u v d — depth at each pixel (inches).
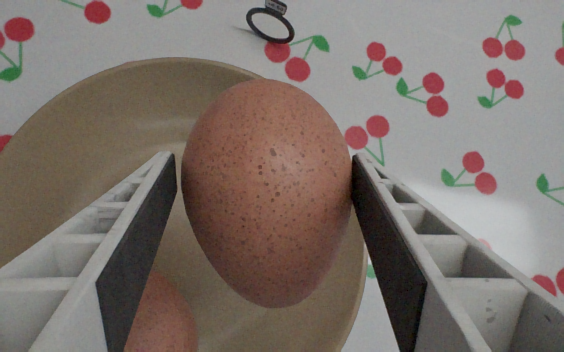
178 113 11.72
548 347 3.08
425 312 3.33
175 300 9.50
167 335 8.85
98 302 3.32
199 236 5.47
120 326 3.71
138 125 11.56
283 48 13.28
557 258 13.25
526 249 13.17
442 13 14.30
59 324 2.77
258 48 13.16
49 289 3.11
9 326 3.25
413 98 13.58
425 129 13.44
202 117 5.49
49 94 12.02
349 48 13.59
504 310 3.25
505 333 3.35
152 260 4.71
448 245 3.75
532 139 13.89
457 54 14.09
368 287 12.28
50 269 3.68
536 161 13.77
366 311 12.15
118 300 3.64
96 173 11.35
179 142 11.86
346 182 5.38
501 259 3.51
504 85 14.12
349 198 5.50
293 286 5.37
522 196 13.48
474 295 3.19
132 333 8.65
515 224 13.27
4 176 10.09
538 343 3.16
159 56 12.66
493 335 3.36
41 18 12.38
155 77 11.15
